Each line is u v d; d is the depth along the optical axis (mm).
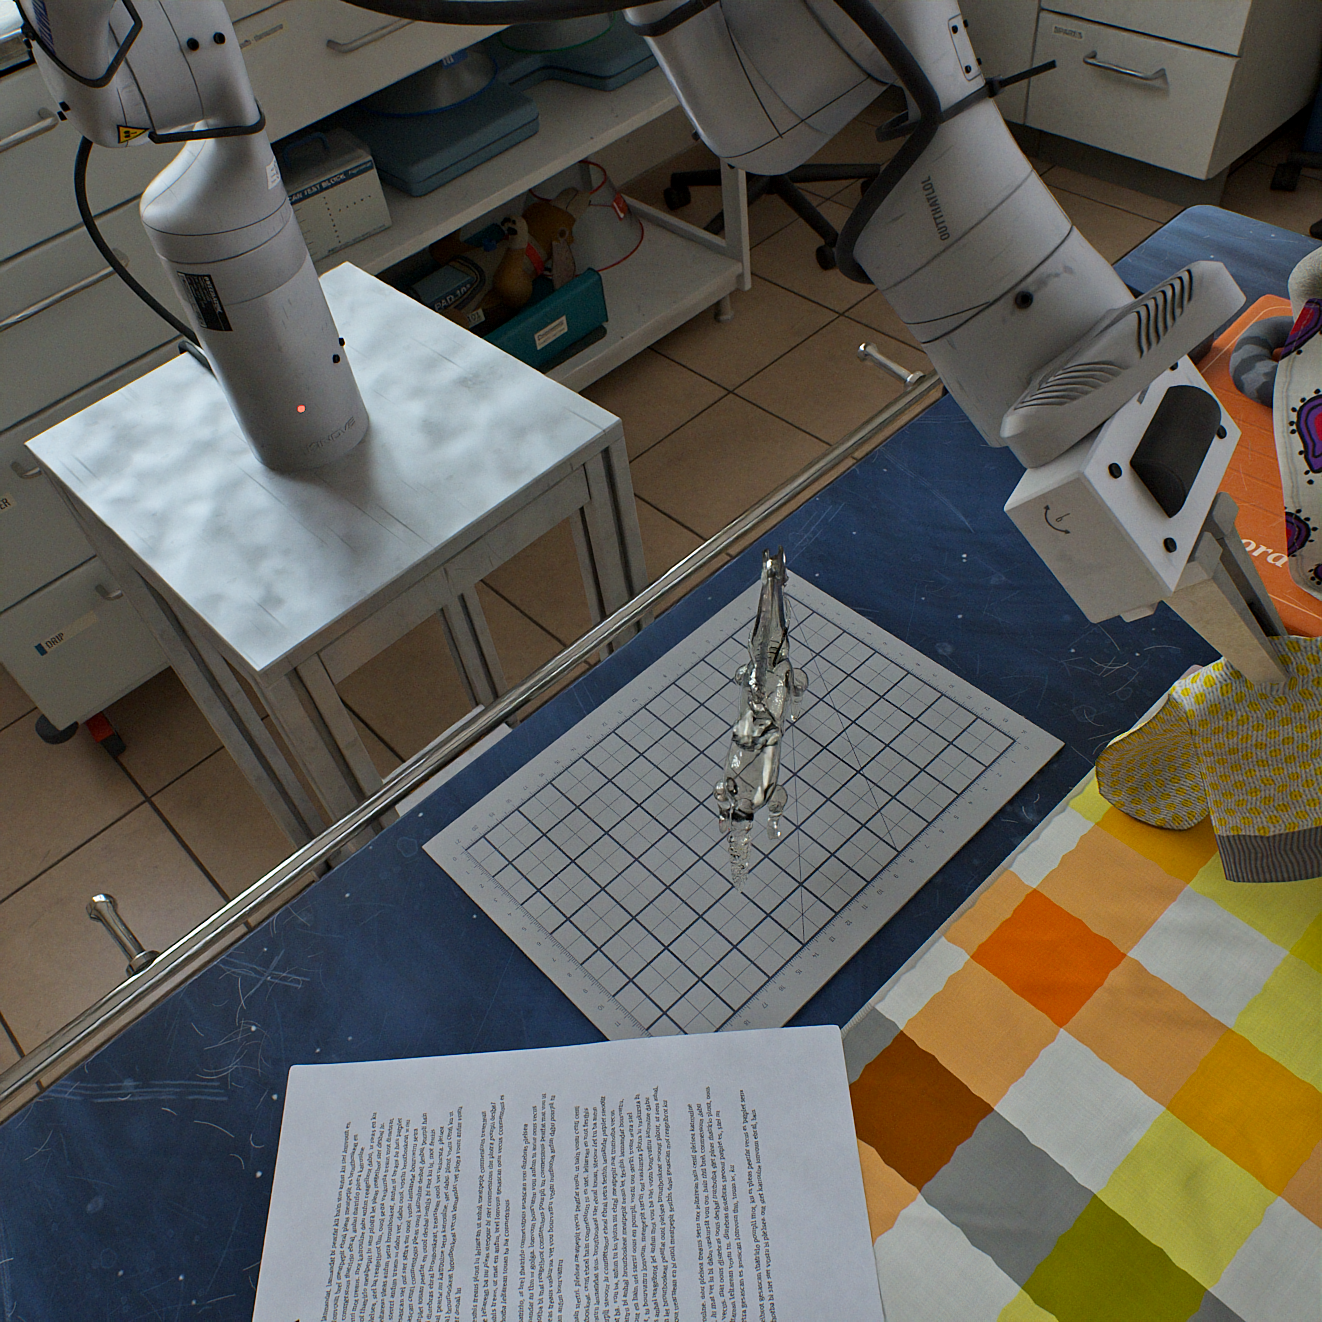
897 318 2214
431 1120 577
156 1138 588
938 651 727
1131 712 681
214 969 646
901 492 821
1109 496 436
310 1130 581
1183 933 592
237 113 689
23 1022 1489
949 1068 563
